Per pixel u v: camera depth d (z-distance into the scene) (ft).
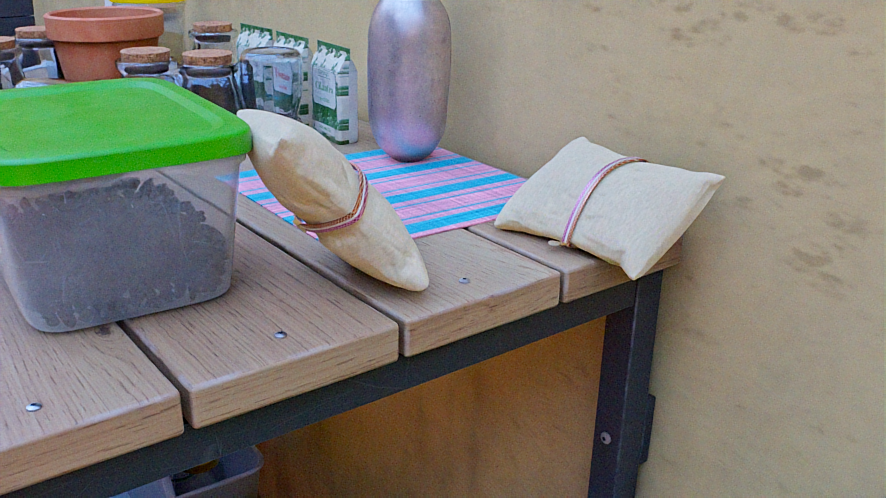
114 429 1.256
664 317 2.148
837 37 1.654
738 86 1.850
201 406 1.338
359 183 1.597
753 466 2.022
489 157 2.555
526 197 1.962
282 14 3.364
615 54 2.101
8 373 1.342
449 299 1.643
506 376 2.706
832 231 1.746
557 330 1.891
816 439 1.872
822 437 1.859
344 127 2.684
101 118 1.585
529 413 2.652
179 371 1.365
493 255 1.858
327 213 1.542
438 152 2.621
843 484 1.839
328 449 3.836
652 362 2.210
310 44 3.240
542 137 2.362
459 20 2.535
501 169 2.482
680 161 2.013
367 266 1.604
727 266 1.969
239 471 3.847
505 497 2.843
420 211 2.104
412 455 3.264
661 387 2.203
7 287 1.645
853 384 1.776
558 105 2.289
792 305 1.854
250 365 1.389
